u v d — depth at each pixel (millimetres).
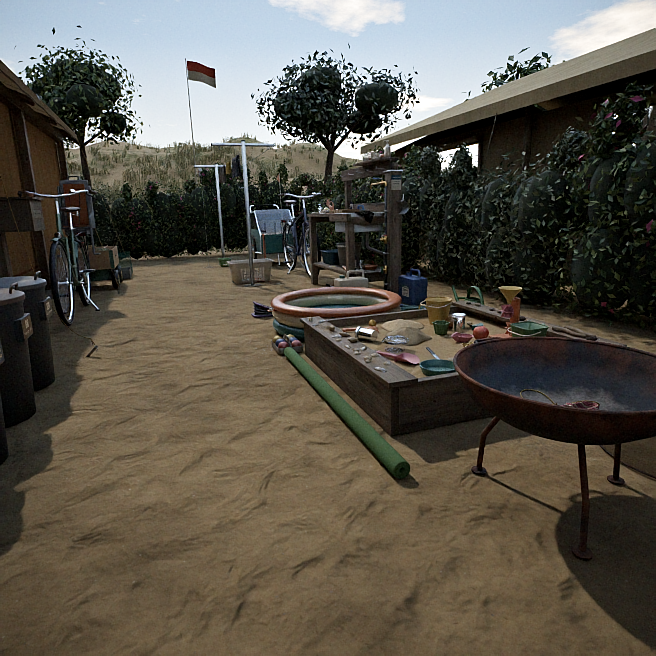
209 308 4581
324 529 1373
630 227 3372
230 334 3598
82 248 4712
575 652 973
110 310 4639
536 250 4007
